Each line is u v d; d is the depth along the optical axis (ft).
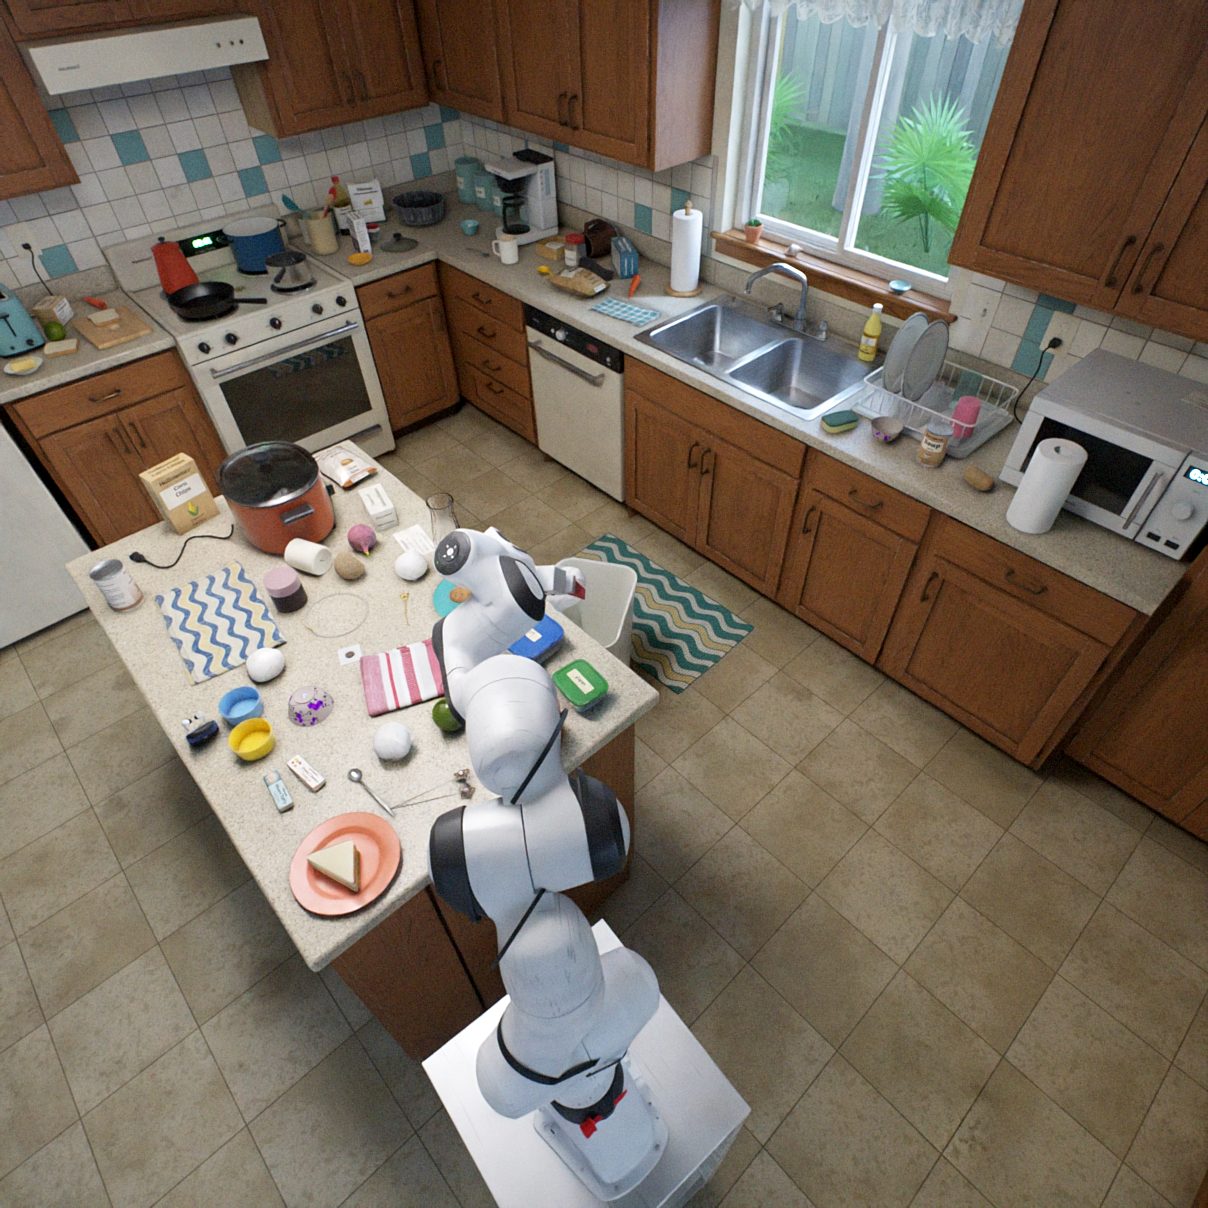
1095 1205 5.730
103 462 9.766
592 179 11.010
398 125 11.940
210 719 5.337
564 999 2.557
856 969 6.933
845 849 7.746
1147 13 5.041
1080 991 6.777
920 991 6.795
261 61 9.472
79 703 9.191
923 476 7.205
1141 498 6.099
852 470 7.680
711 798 8.173
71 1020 6.720
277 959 7.062
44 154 8.487
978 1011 6.674
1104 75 5.366
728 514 9.518
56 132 8.508
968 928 7.176
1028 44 5.591
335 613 6.047
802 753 8.554
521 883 2.520
